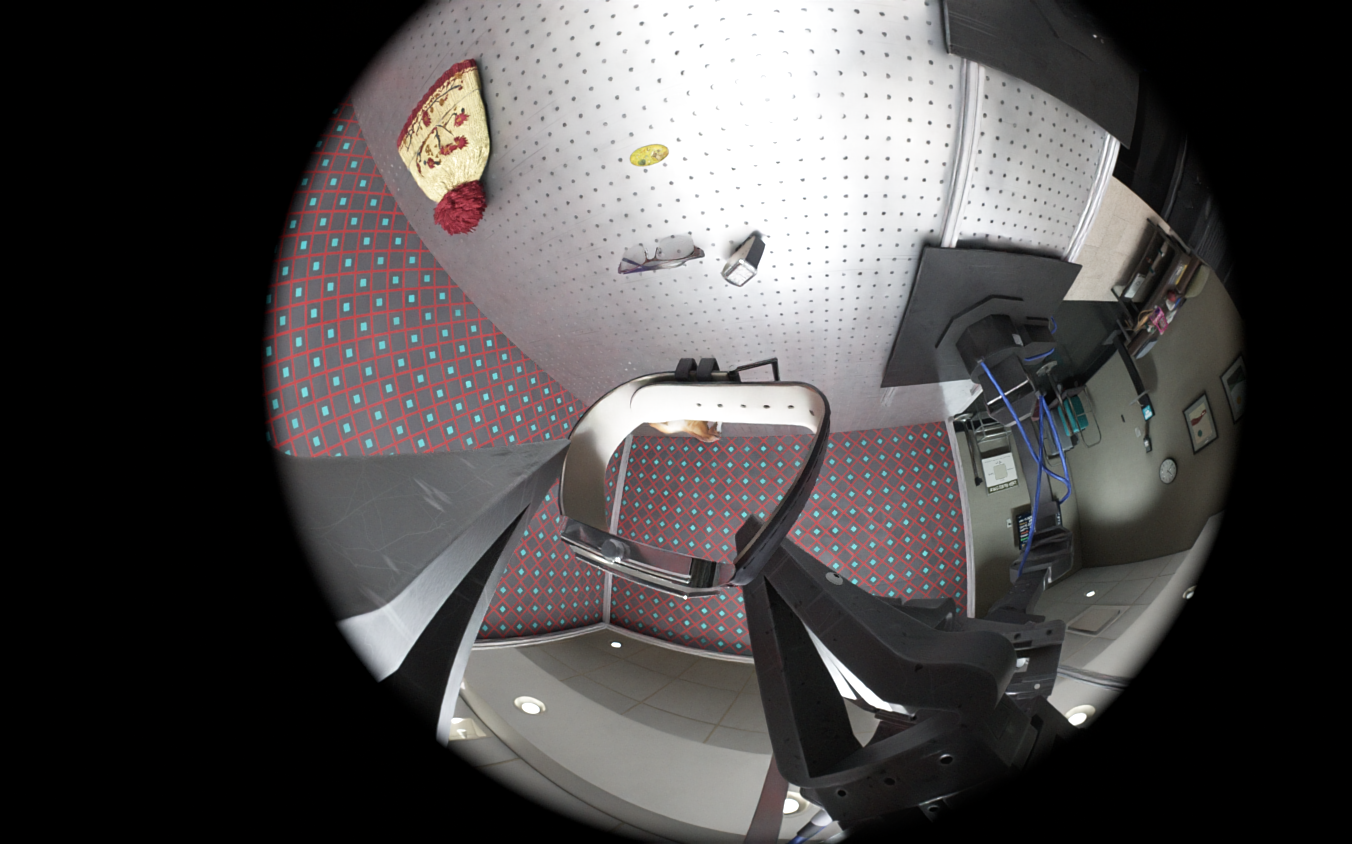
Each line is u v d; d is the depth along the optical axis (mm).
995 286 338
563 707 430
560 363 624
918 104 175
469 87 84
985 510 2569
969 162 203
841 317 470
